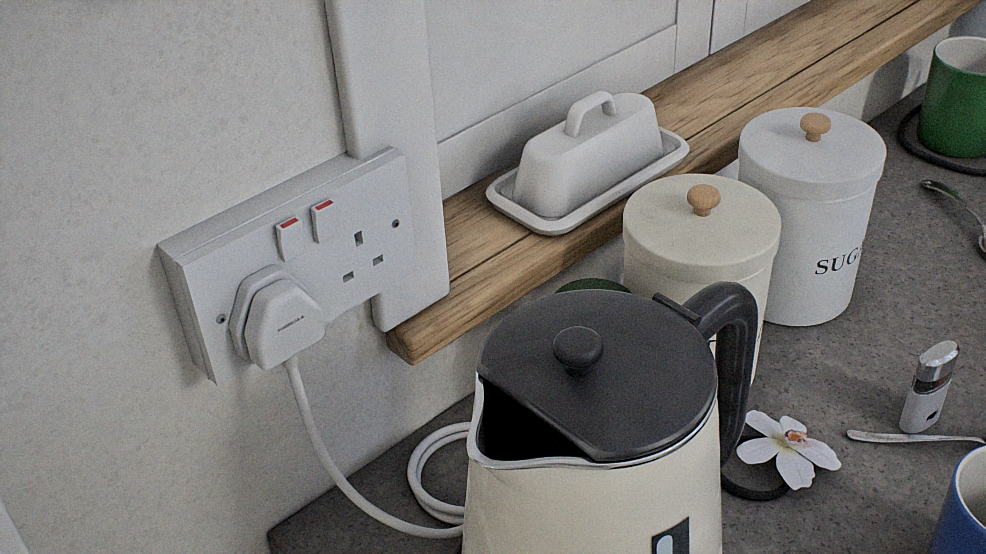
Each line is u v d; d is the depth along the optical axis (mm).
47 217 496
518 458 643
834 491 714
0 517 342
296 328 568
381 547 695
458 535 691
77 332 536
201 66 517
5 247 488
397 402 751
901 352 818
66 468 571
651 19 878
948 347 718
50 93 469
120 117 499
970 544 582
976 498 643
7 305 502
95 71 480
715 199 708
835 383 795
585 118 791
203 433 631
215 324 562
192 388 609
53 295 517
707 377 499
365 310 683
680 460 484
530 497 491
